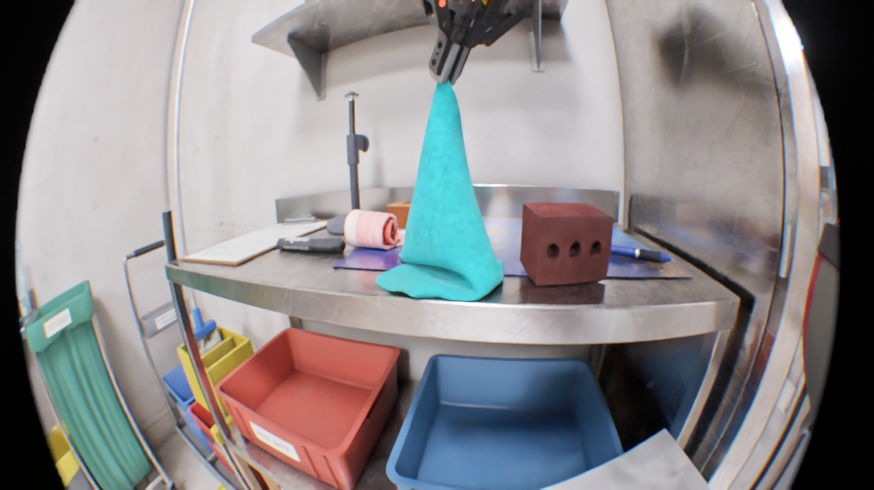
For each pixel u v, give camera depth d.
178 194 0.537
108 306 0.555
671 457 0.121
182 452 0.758
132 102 0.590
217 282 0.289
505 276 0.247
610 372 0.509
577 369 0.525
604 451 0.329
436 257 0.221
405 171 0.606
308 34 0.470
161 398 0.819
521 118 0.516
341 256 0.337
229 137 0.733
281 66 0.626
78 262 0.365
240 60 0.659
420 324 0.216
